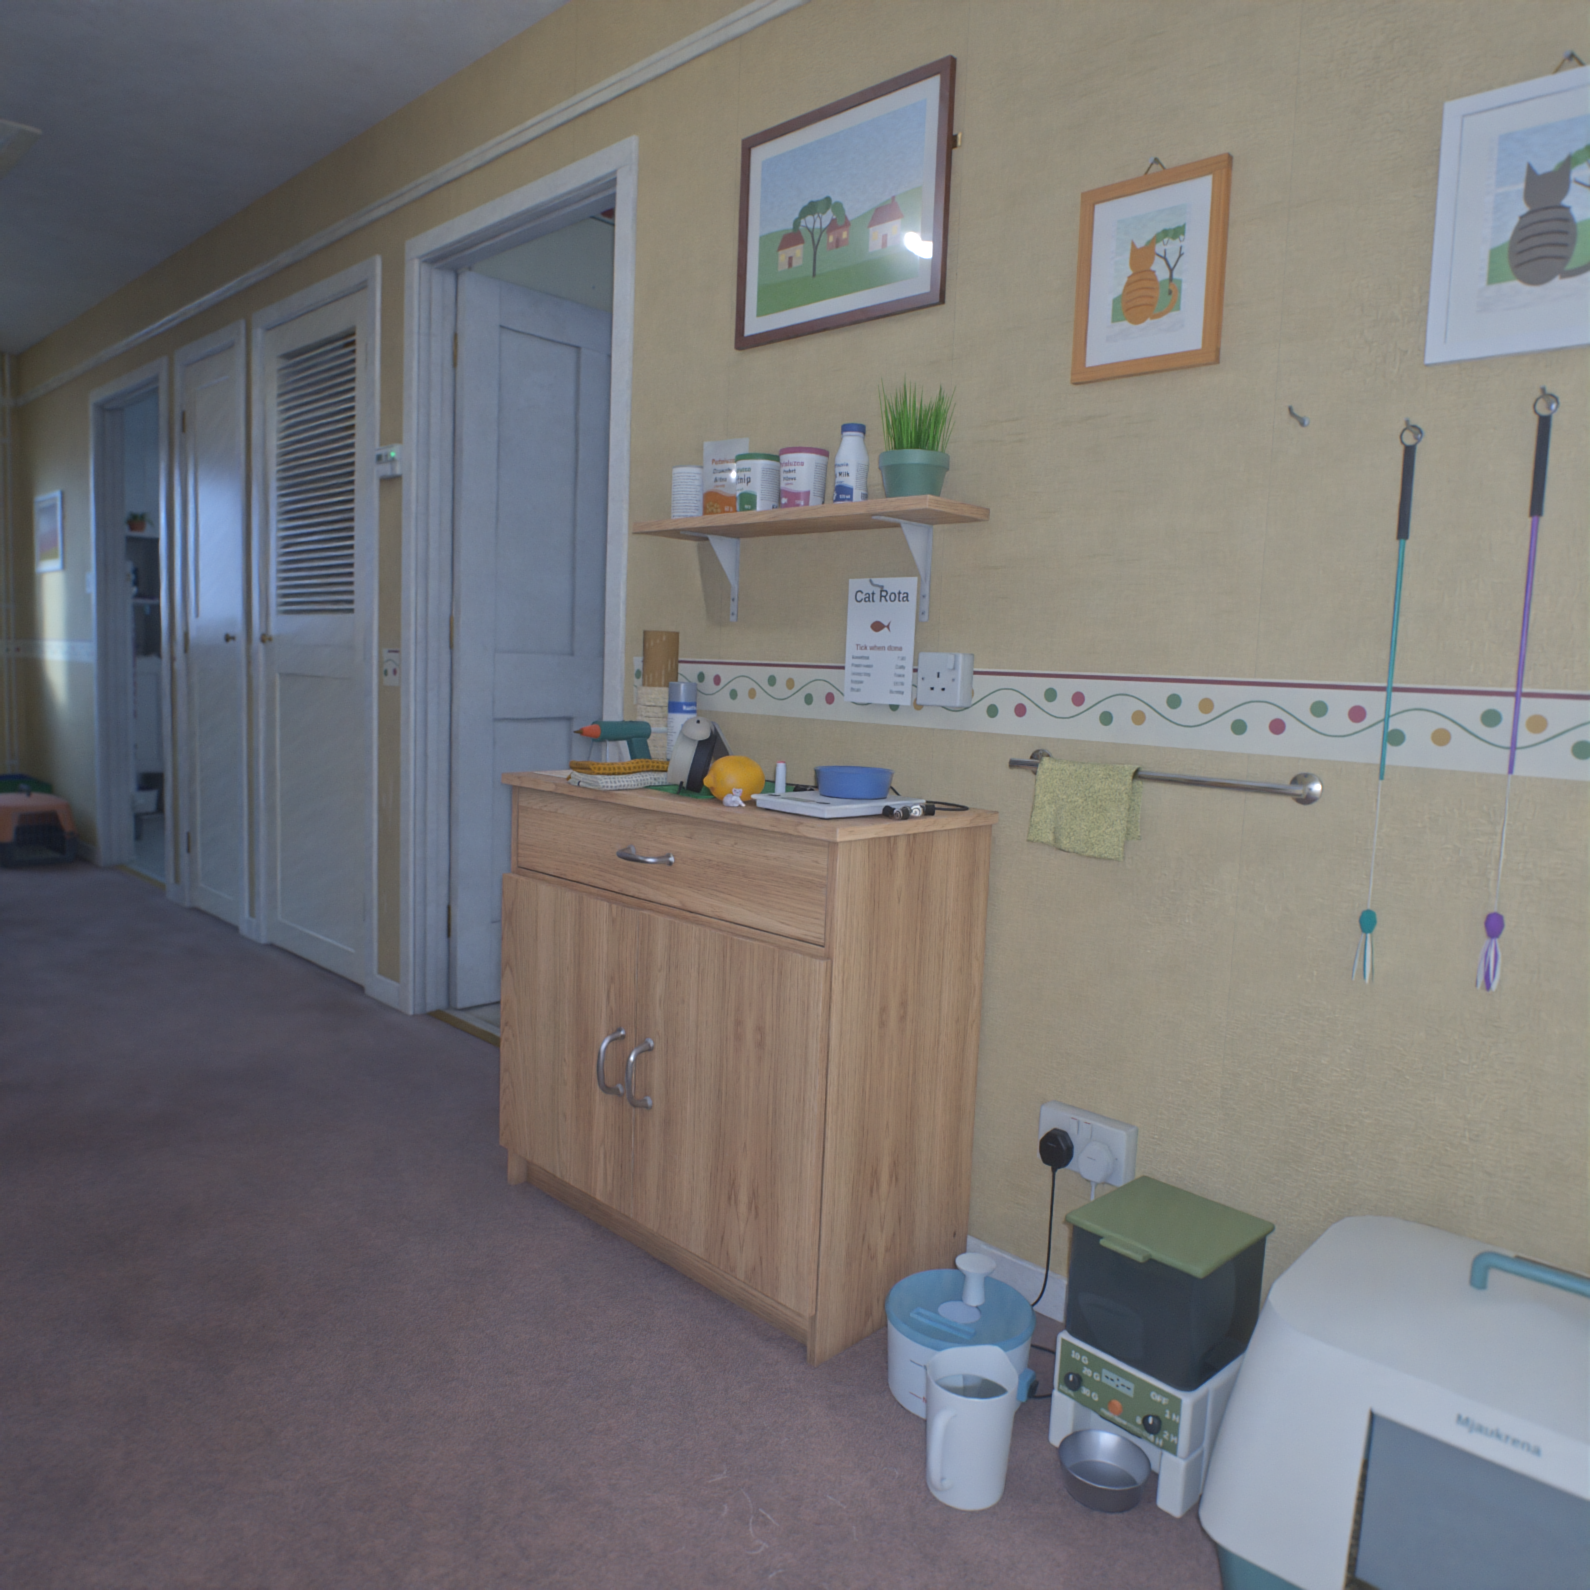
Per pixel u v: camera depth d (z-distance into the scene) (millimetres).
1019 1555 1317
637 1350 1691
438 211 2945
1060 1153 1739
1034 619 1794
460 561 3144
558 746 3442
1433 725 1411
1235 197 1544
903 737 1984
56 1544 1264
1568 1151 1331
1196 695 1619
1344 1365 1101
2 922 4070
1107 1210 1494
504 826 3338
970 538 1869
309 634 3586
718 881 1760
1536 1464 991
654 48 2341
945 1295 1658
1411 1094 1448
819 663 2109
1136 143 1637
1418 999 1438
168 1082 2648
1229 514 1574
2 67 2880
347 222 3253
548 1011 2057
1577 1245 1328
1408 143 1394
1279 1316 1164
